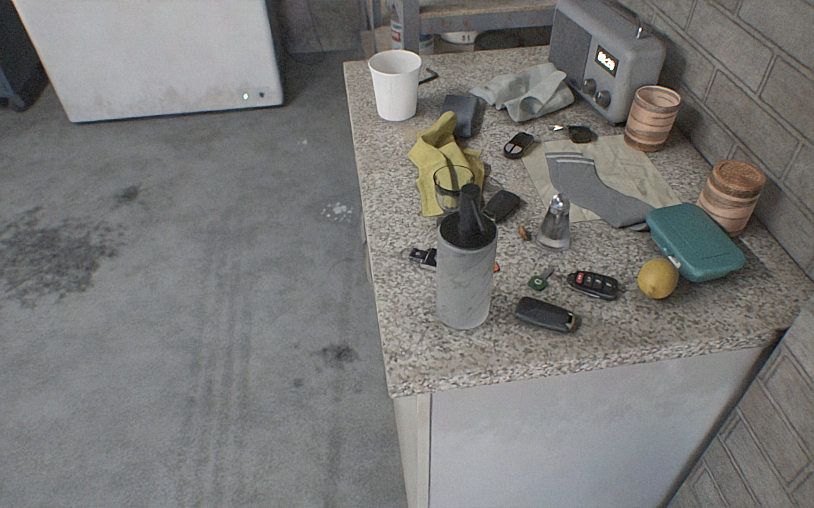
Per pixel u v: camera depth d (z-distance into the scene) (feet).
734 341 2.448
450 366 2.323
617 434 2.951
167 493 4.996
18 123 9.287
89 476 5.113
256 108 9.527
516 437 2.811
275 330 6.242
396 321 2.490
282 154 8.583
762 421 2.584
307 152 8.612
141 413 5.550
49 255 7.114
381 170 3.265
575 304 2.545
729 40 3.020
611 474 3.281
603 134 3.496
